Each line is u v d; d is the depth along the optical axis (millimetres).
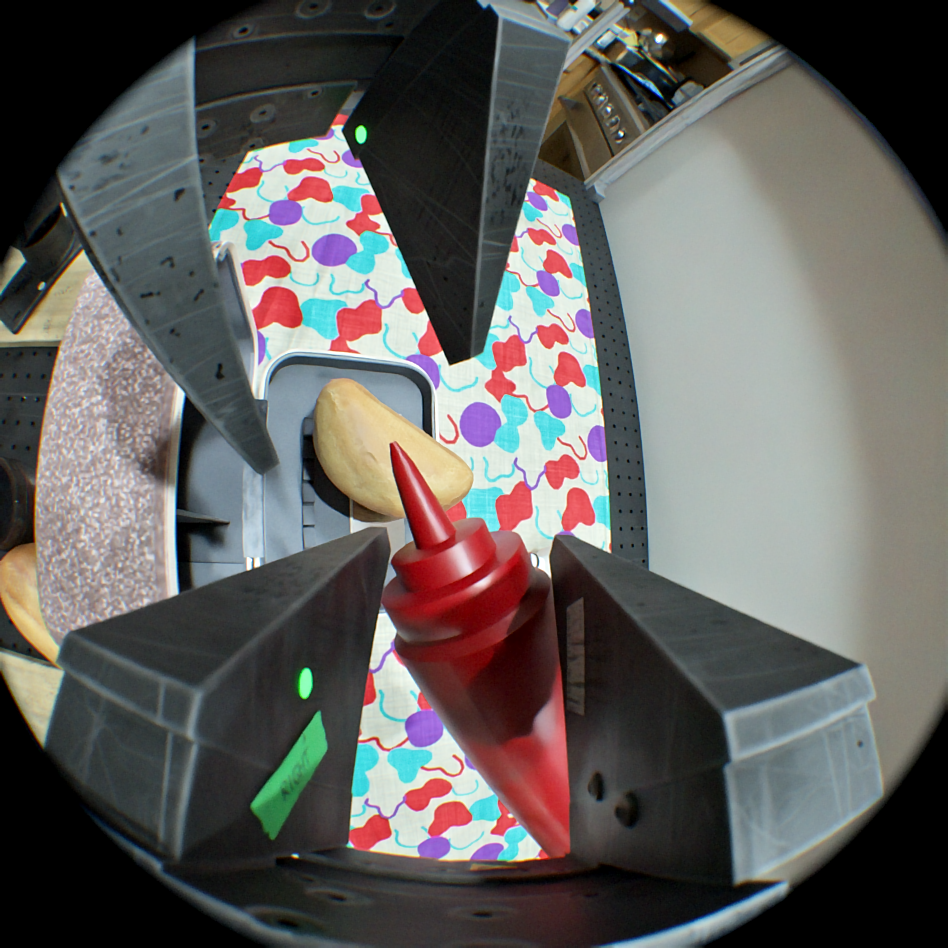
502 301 509
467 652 99
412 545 127
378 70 66
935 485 211
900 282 227
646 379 600
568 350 554
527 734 103
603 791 51
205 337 51
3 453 180
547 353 532
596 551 96
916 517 231
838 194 270
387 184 89
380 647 364
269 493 332
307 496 343
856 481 305
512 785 109
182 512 178
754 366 432
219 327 52
